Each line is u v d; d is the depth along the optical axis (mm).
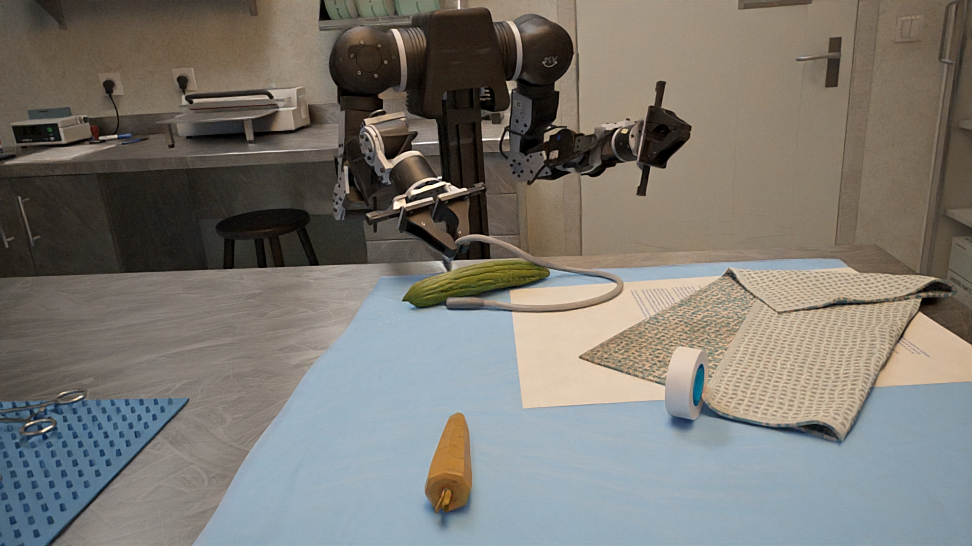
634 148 1101
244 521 503
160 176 2711
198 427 633
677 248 2861
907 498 478
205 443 606
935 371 634
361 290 943
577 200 2826
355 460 565
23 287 1060
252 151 2240
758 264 930
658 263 962
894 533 448
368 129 958
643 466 531
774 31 2572
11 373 771
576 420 598
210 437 615
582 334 759
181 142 2577
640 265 960
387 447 579
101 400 689
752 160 2724
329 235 2976
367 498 518
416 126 2552
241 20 2726
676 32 2602
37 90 2888
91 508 532
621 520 476
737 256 967
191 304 938
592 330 767
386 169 942
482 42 1154
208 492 539
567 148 1233
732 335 725
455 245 903
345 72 1100
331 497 522
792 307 766
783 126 2674
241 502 524
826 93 2623
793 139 2686
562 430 585
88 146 2597
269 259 3035
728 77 2635
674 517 475
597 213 2844
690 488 503
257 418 640
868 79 2587
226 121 2623
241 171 2876
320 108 2793
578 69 2665
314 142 2339
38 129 2681
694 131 2708
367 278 988
